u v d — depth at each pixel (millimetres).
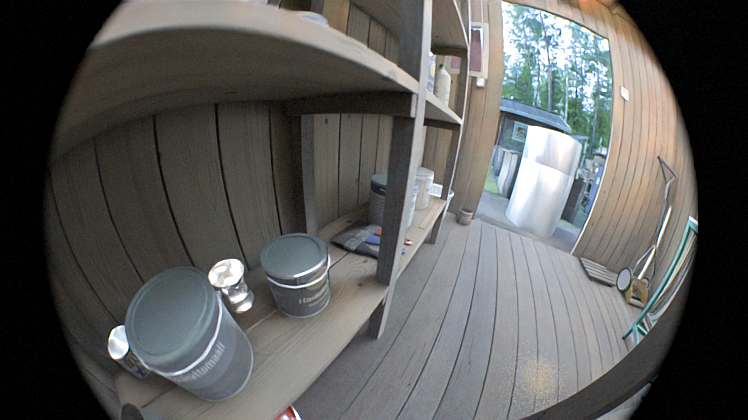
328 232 657
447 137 1364
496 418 290
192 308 166
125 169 140
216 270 329
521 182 1409
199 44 50
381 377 473
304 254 347
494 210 1765
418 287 841
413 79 237
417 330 638
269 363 252
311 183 519
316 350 295
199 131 256
